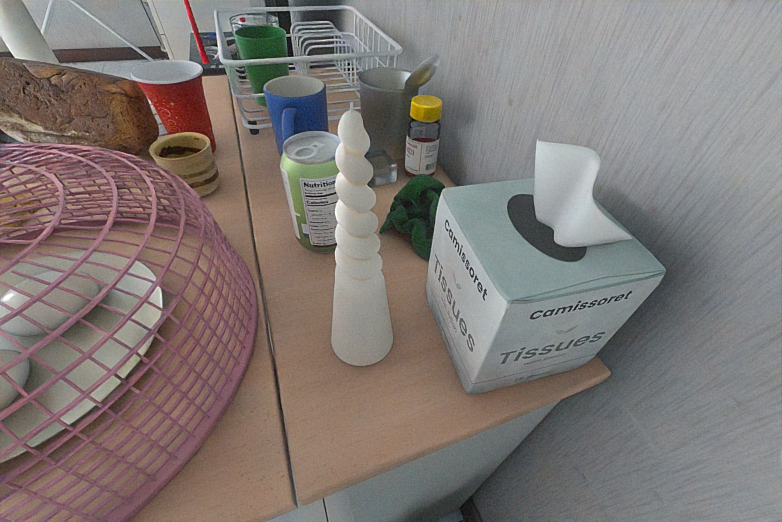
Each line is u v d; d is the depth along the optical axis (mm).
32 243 204
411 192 415
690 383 263
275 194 458
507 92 377
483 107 423
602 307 229
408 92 463
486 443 399
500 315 209
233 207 436
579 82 292
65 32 2542
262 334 316
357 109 645
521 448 528
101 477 197
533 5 318
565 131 317
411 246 403
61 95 428
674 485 297
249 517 224
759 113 193
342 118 171
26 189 238
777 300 205
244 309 303
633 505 345
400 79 515
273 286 354
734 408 239
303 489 236
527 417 380
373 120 487
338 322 272
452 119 497
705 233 231
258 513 226
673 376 274
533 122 352
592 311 229
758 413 227
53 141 443
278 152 514
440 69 495
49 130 444
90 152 289
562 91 310
